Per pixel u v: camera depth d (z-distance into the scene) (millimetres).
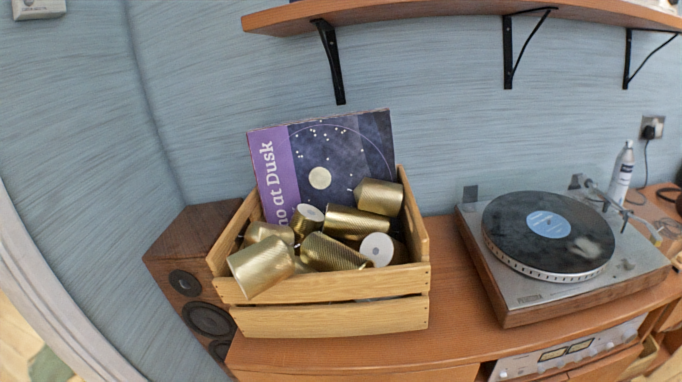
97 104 499
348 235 553
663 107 581
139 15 564
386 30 588
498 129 681
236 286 419
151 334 595
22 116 304
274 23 392
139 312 573
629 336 418
